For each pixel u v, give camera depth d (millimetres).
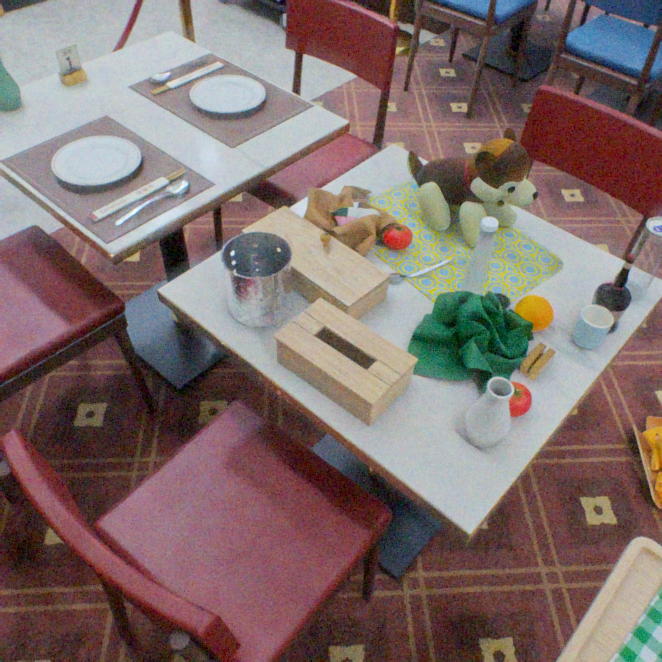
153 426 1868
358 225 1223
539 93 1610
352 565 1166
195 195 1382
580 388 1082
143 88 1666
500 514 1732
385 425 1017
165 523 1187
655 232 1122
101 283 1593
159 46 1831
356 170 1471
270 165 1472
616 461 1857
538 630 1538
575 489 1792
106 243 1267
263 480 1254
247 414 1354
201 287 1201
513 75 3359
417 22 2984
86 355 2029
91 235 1284
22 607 1522
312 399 1044
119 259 1271
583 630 785
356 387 978
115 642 1480
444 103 3164
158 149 1487
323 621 1531
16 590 1547
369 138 2927
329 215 1305
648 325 2223
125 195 1369
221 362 2034
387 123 3018
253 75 1737
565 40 2582
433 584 1600
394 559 1617
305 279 1157
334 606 1555
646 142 1503
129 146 1460
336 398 1028
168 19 3652
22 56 3293
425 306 1194
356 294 1125
